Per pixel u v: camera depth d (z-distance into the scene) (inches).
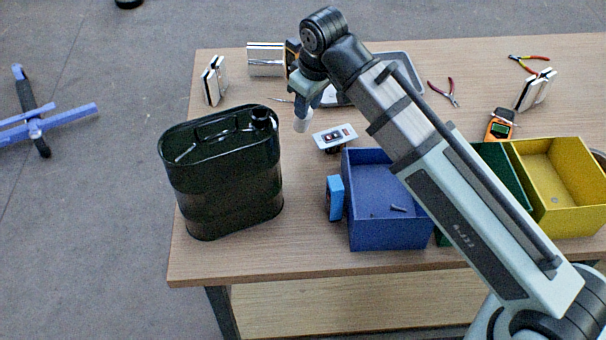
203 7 123.11
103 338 67.04
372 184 43.11
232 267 37.77
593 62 55.28
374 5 124.14
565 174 42.87
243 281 38.08
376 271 38.56
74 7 122.83
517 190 37.48
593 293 27.99
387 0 125.77
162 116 96.48
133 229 78.84
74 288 71.95
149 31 115.96
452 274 64.47
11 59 108.50
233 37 114.49
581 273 28.88
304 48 31.74
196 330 67.84
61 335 67.28
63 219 80.07
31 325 68.20
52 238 77.64
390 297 62.26
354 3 124.72
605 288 28.25
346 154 39.18
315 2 124.95
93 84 102.89
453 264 38.66
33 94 95.27
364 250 38.68
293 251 38.74
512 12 122.31
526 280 27.14
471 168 27.45
